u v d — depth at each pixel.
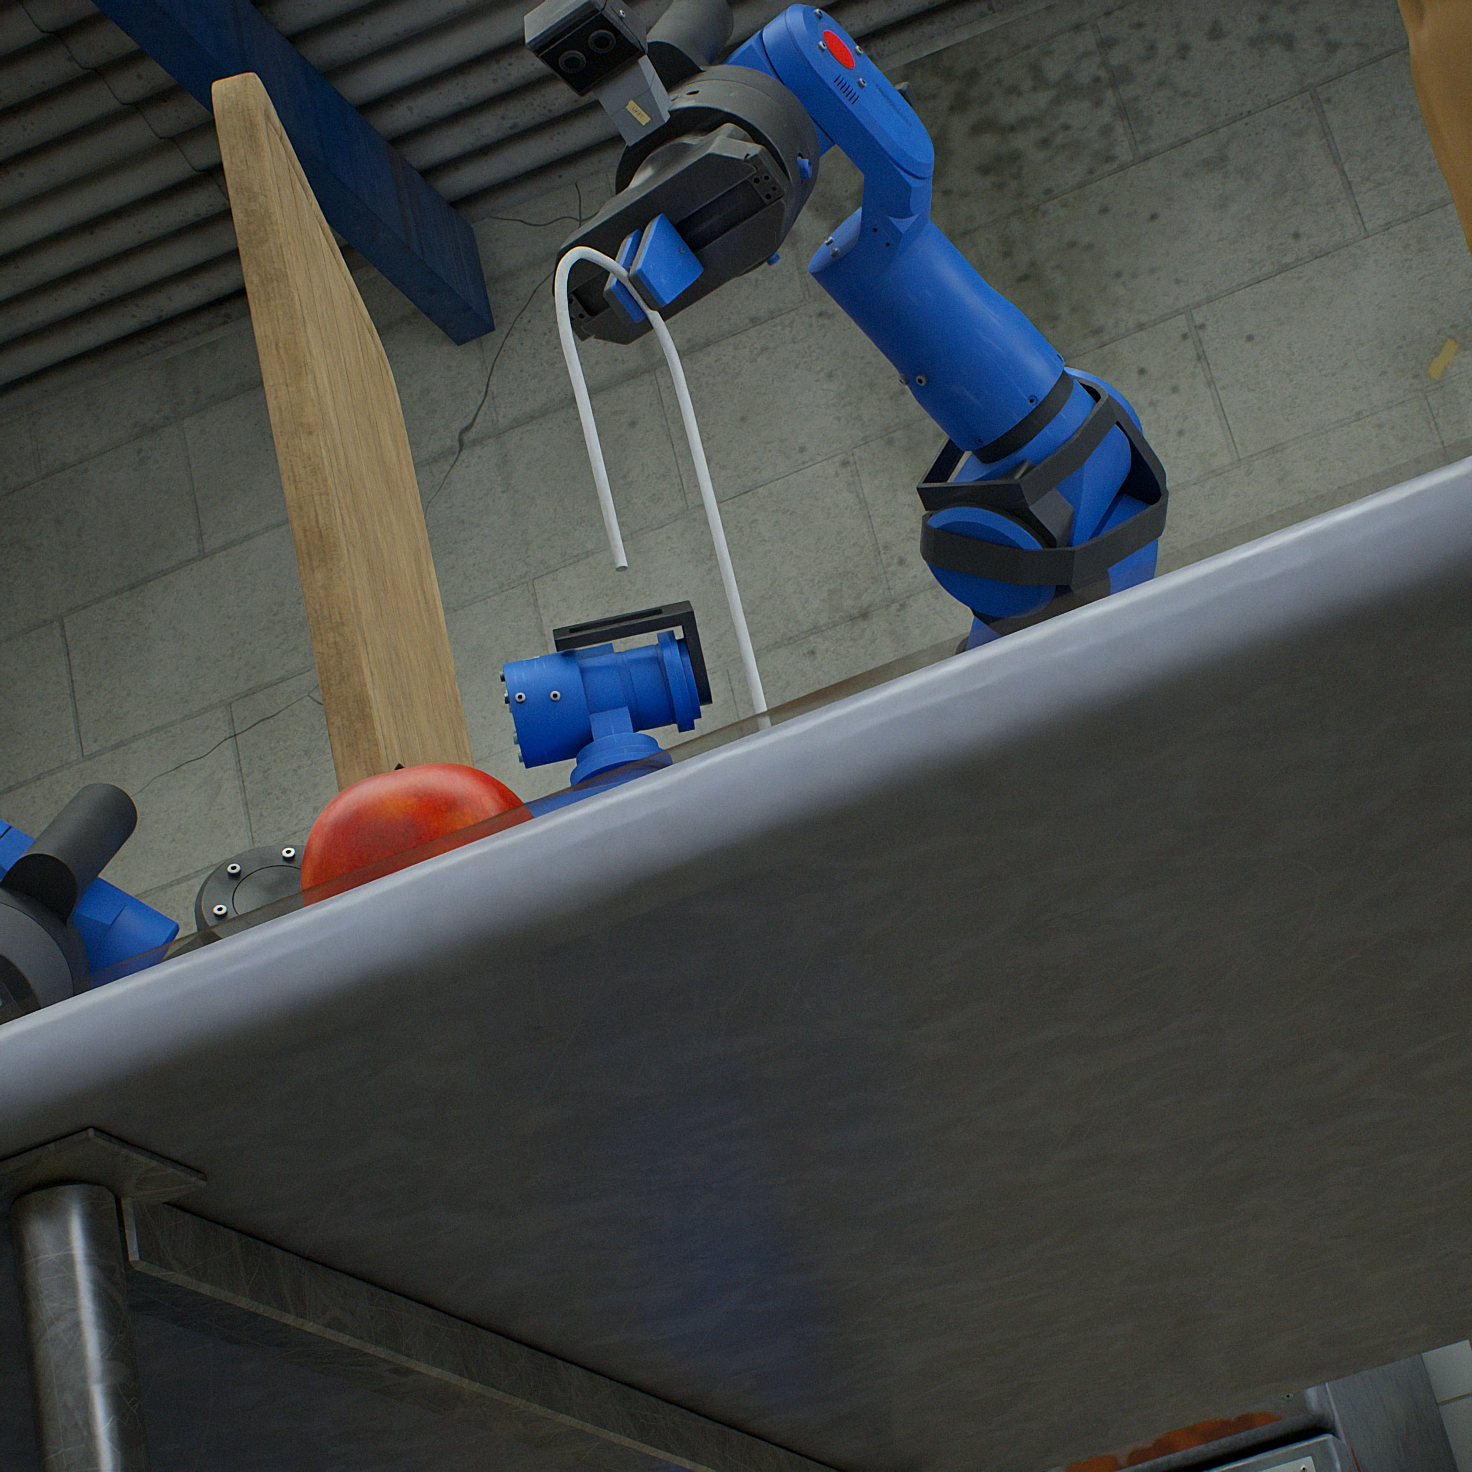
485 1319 1.141
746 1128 1.027
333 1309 1.046
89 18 3.582
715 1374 1.263
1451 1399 3.099
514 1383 1.152
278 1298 1.015
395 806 0.954
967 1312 1.262
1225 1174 1.175
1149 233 3.648
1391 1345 1.448
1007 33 3.809
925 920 0.909
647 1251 1.114
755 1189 1.081
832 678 3.615
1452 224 3.510
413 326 3.999
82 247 3.926
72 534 4.094
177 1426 1.173
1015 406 1.738
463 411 3.928
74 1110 0.903
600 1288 1.138
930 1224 1.154
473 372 3.941
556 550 3.811
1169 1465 2.578
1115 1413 1.452
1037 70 3.775
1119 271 3.647
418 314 4.002
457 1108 0.959
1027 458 1.750
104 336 4.088
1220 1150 1.149
